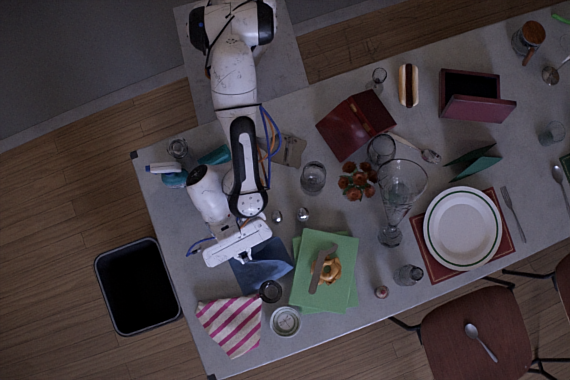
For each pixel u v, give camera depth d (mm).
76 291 2655
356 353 2590
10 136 2770
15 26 2861
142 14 2847
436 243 1896
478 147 1961
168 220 1947
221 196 1613
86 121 2772
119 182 2725
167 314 2627
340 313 1874
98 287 2656
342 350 2594
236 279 1915
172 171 1765
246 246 1732
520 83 1991
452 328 2160
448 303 2184
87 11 2859
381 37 2801
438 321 2166
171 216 1949
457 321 2163
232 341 1878
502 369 2130
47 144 2761
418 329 2173
